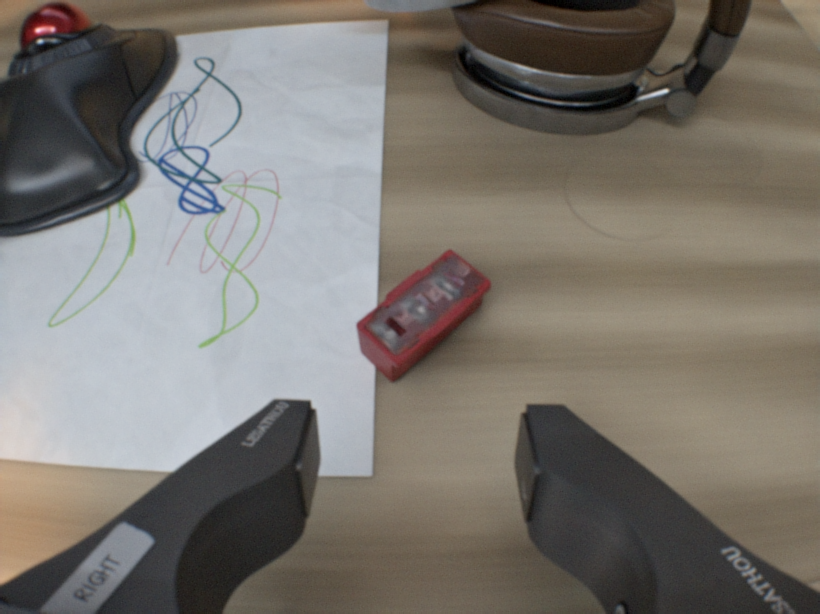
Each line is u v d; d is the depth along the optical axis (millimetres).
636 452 165
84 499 159
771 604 70
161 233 212
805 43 286
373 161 230
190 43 283
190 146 238
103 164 216
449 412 174
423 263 203
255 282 199
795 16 437
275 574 148
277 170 228
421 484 162
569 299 194
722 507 155
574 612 142
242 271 202
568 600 144
